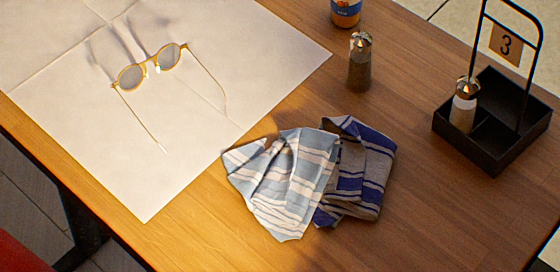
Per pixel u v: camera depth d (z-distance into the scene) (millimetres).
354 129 1143
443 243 1068
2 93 1252
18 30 1338
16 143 1207
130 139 1189
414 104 1220
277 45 1305
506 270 1041
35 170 2550
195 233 1085
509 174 1135
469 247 1063
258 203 1102
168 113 1219
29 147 1184
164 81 1260
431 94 1232
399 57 1283
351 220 1093
